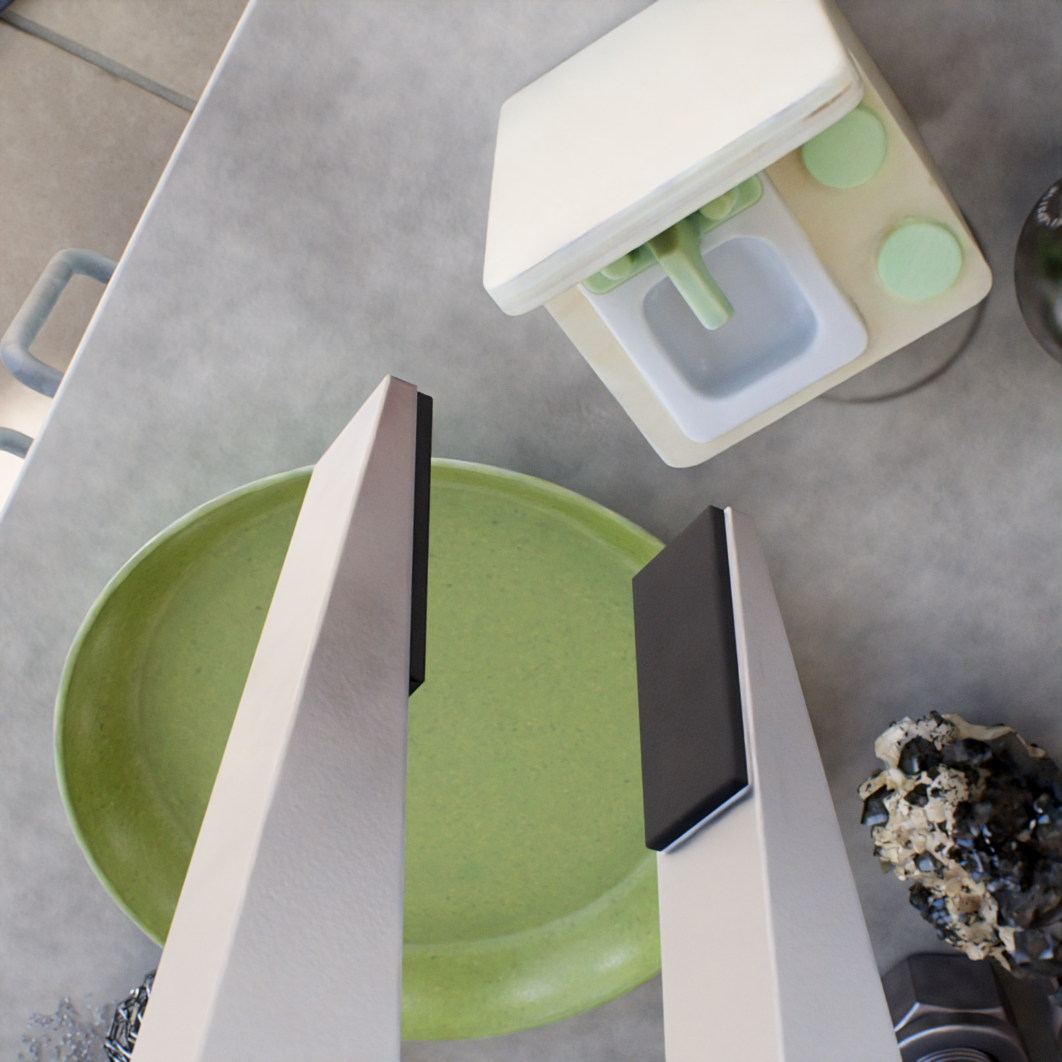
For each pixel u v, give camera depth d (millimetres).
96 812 580
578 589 559
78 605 571
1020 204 506
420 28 487
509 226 407
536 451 544
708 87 399
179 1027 137
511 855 606
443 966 622
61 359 1478
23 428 1507
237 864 144
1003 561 559
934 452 542
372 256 517
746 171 369
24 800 607
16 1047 659
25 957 639
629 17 485
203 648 571
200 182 508
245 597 562
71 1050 658
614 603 561
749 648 184
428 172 506
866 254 415
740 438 436
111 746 579
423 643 164
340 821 148
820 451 543
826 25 385
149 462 548
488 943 622
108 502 554
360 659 159
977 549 557
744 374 432
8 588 569
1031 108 494
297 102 497
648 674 194
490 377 534
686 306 431
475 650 570
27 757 599
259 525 550
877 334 424
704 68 411
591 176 400
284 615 170
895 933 626
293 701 153
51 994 647
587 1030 649
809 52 378
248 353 531
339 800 149
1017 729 587
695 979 172
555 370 532
